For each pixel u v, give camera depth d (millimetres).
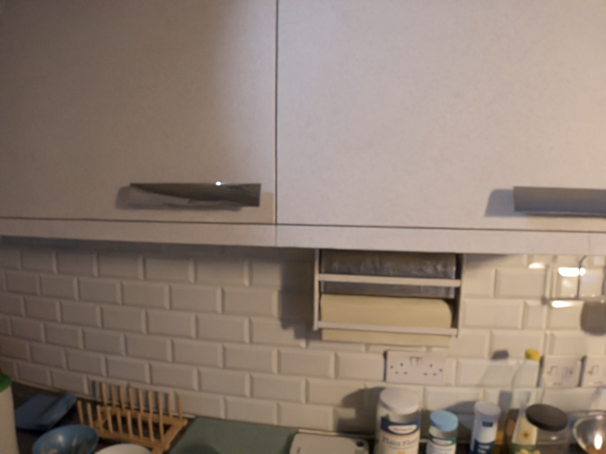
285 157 560
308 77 544
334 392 908
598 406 810
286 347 922
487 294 832
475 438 794
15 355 1064
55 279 1008
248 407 948
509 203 516
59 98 612
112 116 599
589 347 803
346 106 540
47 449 740
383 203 544
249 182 572
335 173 551
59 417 892
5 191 649
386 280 776
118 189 608
